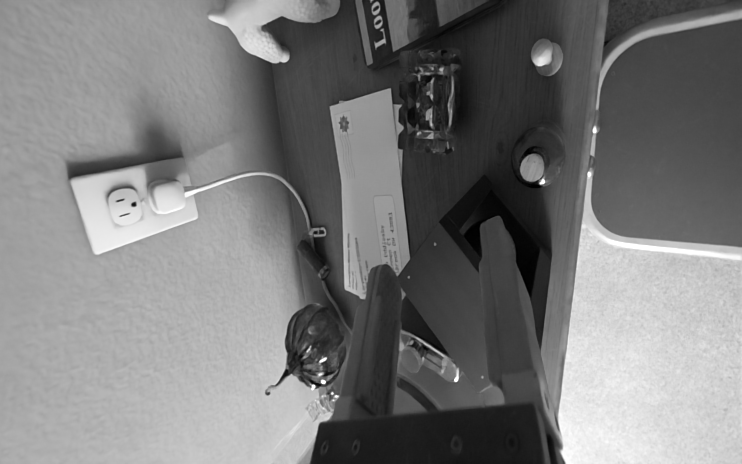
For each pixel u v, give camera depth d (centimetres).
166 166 37.5
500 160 30.9
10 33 26.6
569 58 25.8
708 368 86.4
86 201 31.4
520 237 30.3
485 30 28.8
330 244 48.7
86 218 31.5
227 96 43.9
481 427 9.2
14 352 28.4
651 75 60.6
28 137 28.0
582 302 100.7
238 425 50.3
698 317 84.8
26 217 28.3
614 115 65.3
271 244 53.0
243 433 51.3
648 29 59.4
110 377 34.8
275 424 57.4
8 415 28.4
